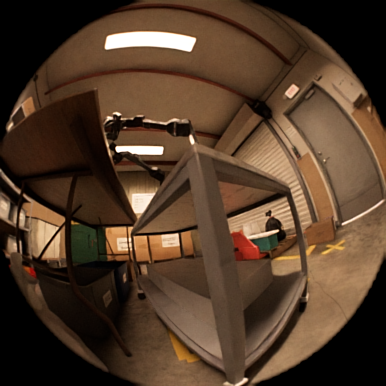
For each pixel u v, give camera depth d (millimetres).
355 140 466
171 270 534
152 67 1202
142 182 3836
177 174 188
